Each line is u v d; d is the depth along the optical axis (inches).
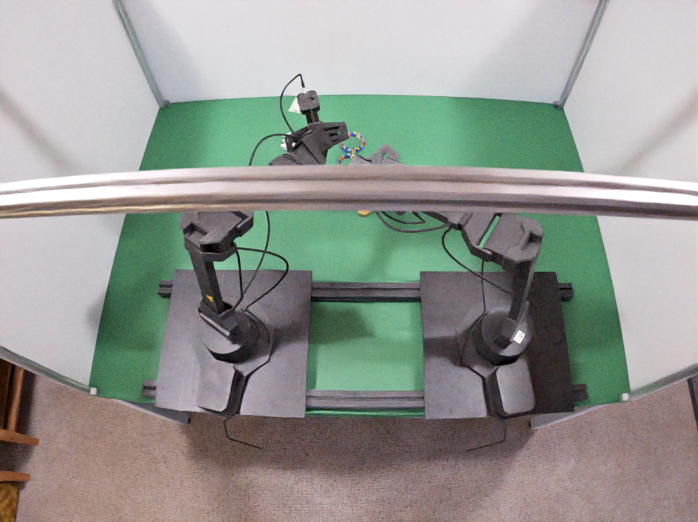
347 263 49.91
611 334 45.14
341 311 47.53
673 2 31.67
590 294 47.30
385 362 45.04
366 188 10.16
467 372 42.46
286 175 10.43
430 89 59.68
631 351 42.83
